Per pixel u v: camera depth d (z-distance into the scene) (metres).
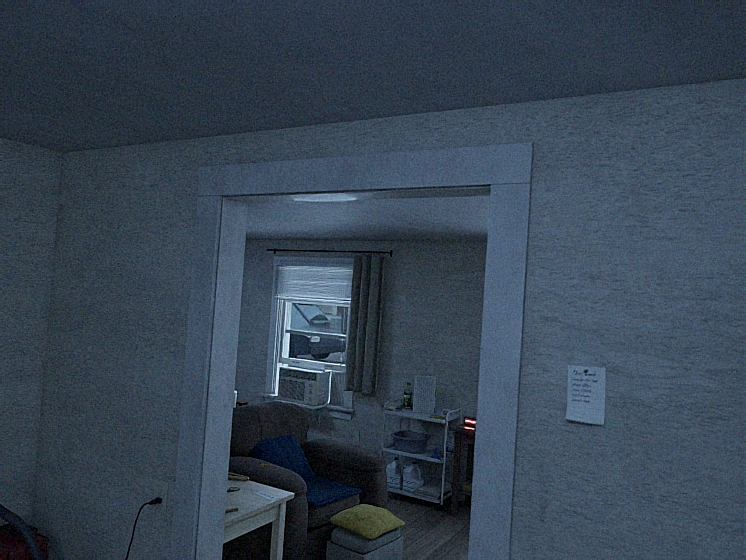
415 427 5.387
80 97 1.817
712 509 1.323
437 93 1.575
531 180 1.566
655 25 1.129
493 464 1.560
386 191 1.795
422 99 1.629
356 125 1.864
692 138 1.389
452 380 5.237
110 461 2.350
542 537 1.503
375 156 1.801
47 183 2.589
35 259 2.557
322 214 4.102
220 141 2.157
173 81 1.618
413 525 4.491
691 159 1.387
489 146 1.620
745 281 1.319
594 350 1.469
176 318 2.214
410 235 5.056
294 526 3.294
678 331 1.379
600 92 1.490
